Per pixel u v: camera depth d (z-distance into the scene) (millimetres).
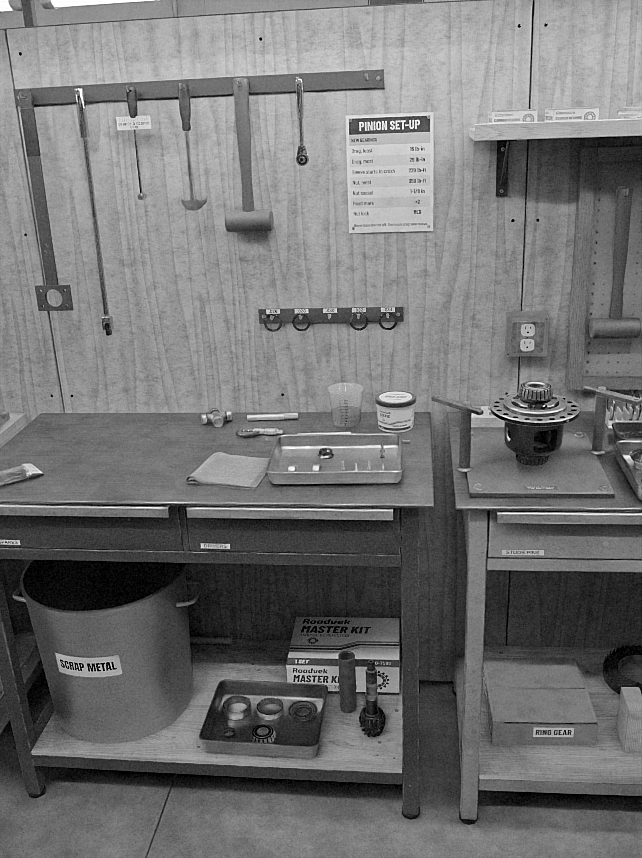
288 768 2111
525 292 2144
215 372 2312
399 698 2320
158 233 2188
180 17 1992
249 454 2063
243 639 2607
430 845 2049
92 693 2131
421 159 2051
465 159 2042
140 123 2056
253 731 2185
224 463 2002
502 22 1923
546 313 2139
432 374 2249
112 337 2307
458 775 2259
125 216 2181
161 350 2306
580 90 1958
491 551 1818
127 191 2157
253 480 1903
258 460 2009
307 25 1969
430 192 2077
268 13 1969
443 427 2300
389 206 2100
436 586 2484
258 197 2128
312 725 2230
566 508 1731
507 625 2521
